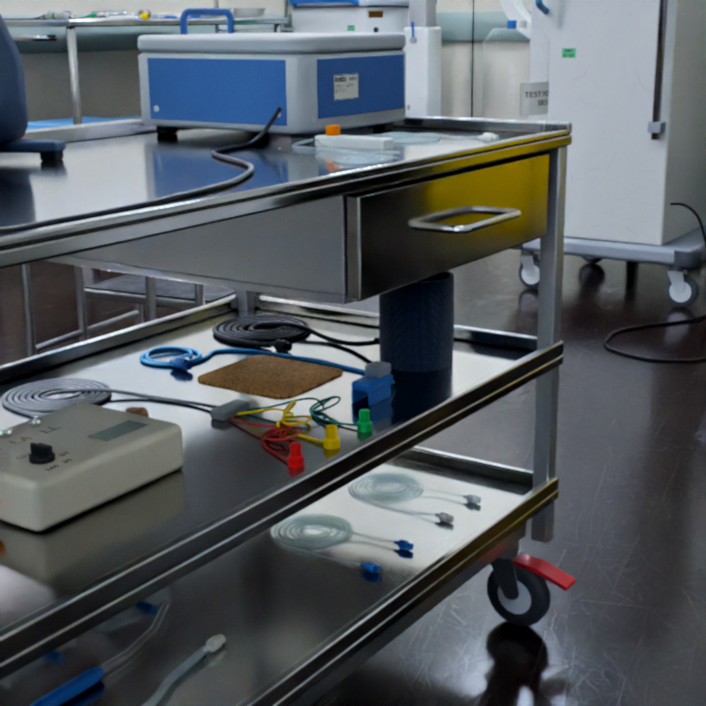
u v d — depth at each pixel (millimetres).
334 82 1507
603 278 4010
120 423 1234
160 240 1361
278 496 1135
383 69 1596
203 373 1583
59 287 3966
